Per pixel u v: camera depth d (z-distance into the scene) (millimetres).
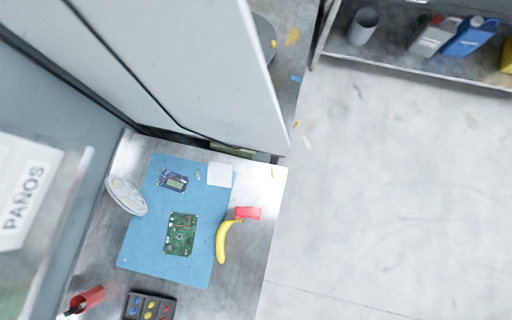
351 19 1798
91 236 821
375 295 1609
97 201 820
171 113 710
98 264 835
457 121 1855
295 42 985
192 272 824
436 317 1578
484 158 1793
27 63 513
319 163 1799
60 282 751
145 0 299
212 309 802
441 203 1729
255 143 810
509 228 1688
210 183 887
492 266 1638
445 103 1887
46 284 699
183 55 398
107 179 753
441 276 1629
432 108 1880
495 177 1763
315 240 1686
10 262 420
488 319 1572
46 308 719
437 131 1840
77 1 331
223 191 880
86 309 730
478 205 1723
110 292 816
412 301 1599
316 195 1750
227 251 839
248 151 1420
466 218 1705
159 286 818
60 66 564
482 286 1613
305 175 1781
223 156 910
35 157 405
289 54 974
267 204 871
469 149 1809
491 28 1493
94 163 778
